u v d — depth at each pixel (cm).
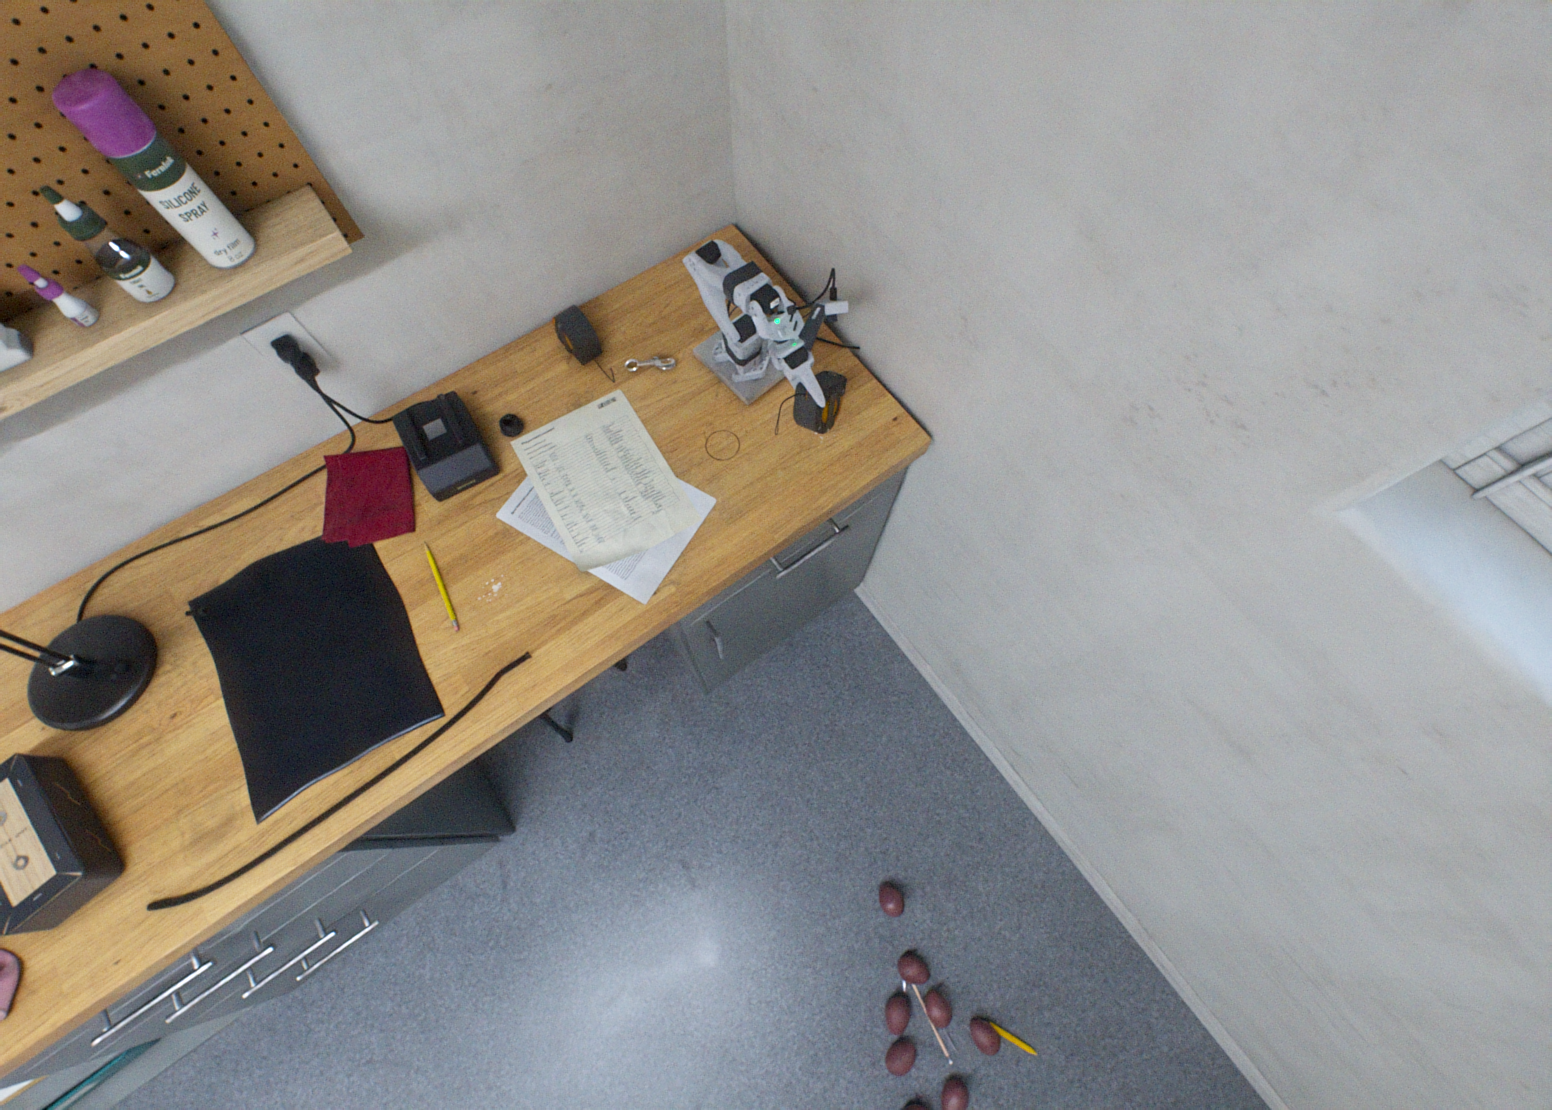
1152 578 90.8
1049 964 164.3
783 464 112.1
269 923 108.6
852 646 193.0
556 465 111.8
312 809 92.5
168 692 98.4
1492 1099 91.2
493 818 166.5
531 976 163.5
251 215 81.0
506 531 107.6
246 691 98.2
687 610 105.6
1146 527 86.4
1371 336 53.9
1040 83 65.3
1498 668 60.1
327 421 113.2
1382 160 47.4
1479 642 60.5
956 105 74.9
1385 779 77.1
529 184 102.3
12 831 85.6
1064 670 124.2
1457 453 64.8
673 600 103.4
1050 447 93.1
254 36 71.3
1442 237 46.9
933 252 91.1
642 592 103.7
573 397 116.9
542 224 108.8
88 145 68.3
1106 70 59.6
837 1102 154.4
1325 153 49.9
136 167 66.1
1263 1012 133.8
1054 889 170.3
